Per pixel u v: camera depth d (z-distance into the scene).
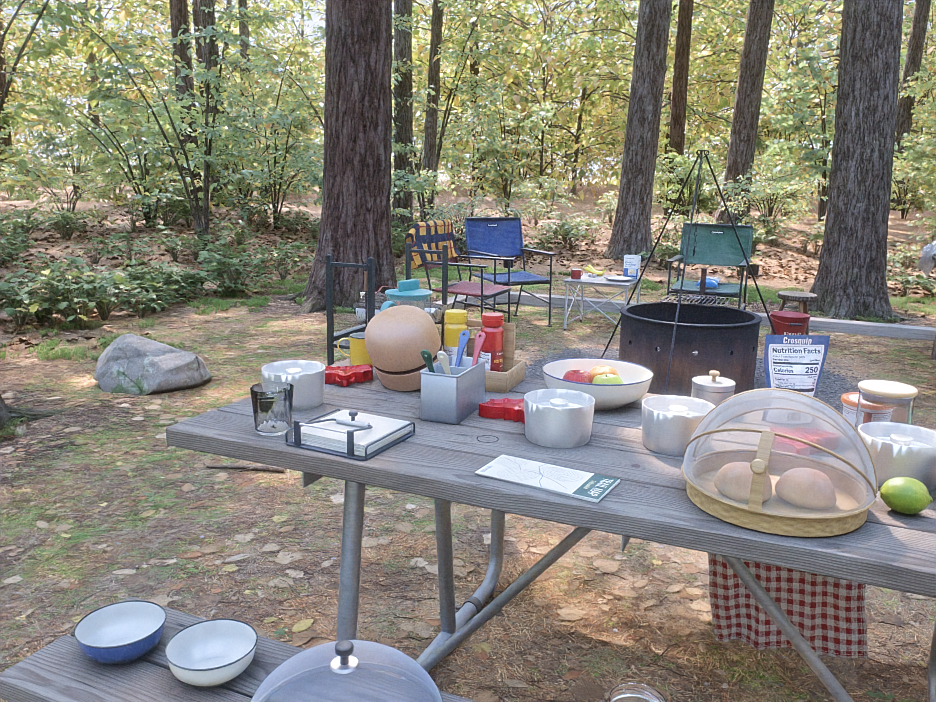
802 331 5.977
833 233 7.407
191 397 4.453
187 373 4.566
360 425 1.527
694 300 5.036
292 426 1.612
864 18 6.908
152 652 1.373
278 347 5.742
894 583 1.084
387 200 7.413
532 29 37.693
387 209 7.418
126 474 3.319
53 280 6.373
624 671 2.067
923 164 19.710
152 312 7.002
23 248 8.877
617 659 2.117
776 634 2.006
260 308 7.221
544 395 1.622
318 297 7.292
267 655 1.371
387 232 7.448
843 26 7.105
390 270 7.495
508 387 1.893
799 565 1.132
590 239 12.639
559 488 1.306
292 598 2.387
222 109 17.384
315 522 2.902
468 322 1.960
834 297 7.381
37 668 1.323
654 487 1.332
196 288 7.732
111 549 2.668
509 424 1.652
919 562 1.087
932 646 1.997
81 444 3.669
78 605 2.322
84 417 4.054
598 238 13.737
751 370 4.691
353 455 1.434
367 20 6.917
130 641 1.398
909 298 8.468
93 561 2.587
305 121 13.957
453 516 2.978
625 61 37.511
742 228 6.460
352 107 7.059
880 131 7.036
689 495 1.285
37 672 1.313
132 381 4.527
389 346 1.805
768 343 1.669
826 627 1.958
